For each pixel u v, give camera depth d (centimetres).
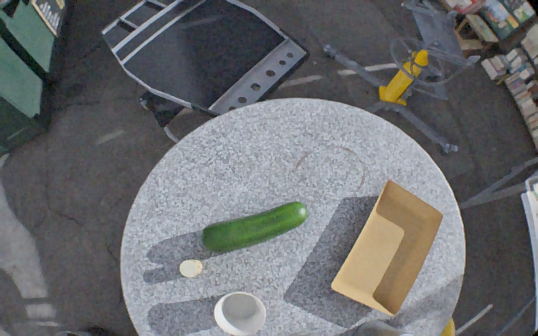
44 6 137.9
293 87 173.2
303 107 47.3
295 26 188.5
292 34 185.8
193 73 91.3
